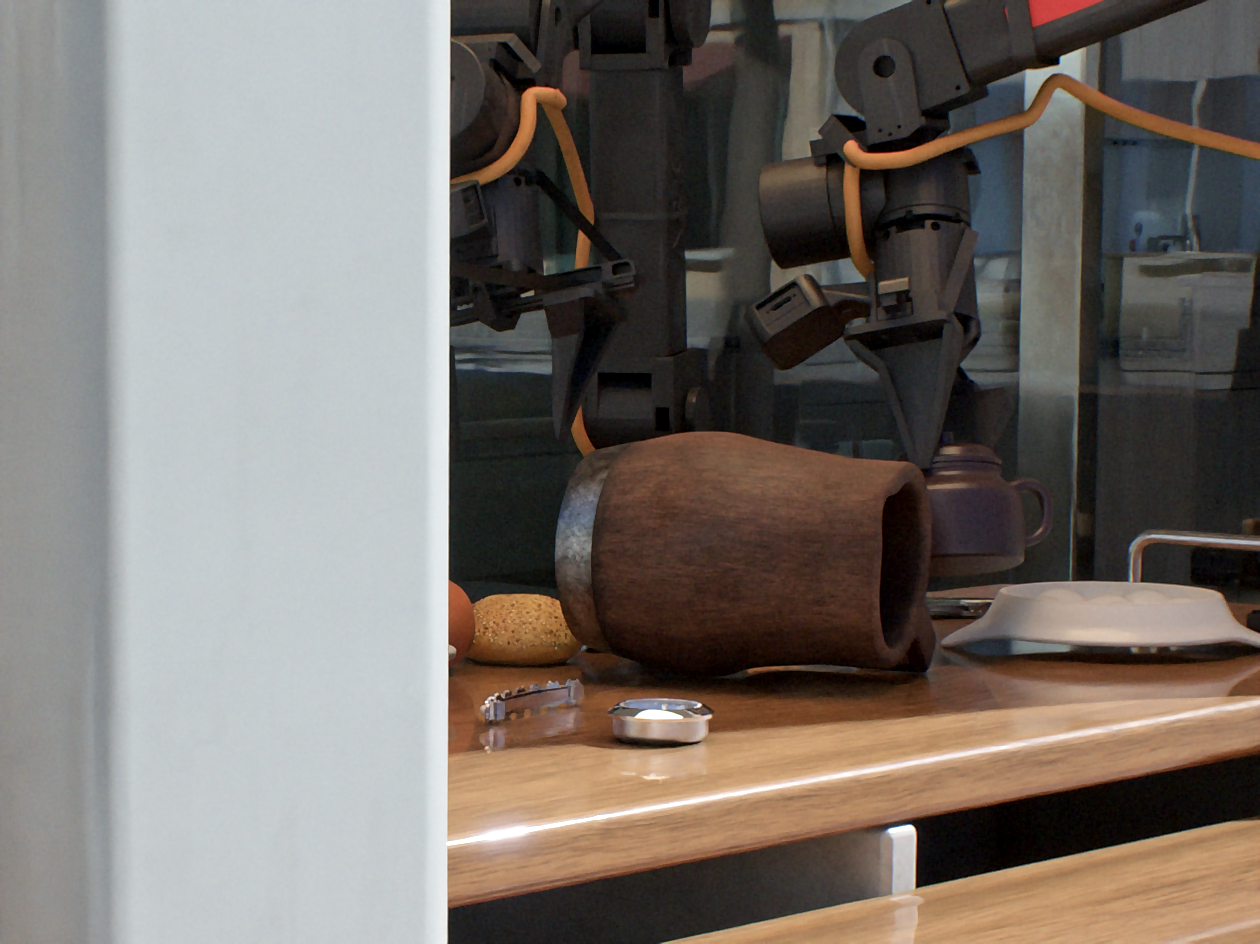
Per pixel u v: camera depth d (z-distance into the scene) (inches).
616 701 69.05
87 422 38.97
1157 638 75.08
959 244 77.04
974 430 77.97
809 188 78.16
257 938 41.24
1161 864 64.17
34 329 38.83
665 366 87.57
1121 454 272.42
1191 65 405.74
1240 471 272.33
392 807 42.67
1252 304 271.69
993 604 77.99
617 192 87.44
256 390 40.55
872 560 68.78
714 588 70.07
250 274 40.34
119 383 39.12
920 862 89.67
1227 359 269.77
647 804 56.65
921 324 74.35
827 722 66.04
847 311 78.23
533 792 57.62
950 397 78.58
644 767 60.37
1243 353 271.32
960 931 57.92
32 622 39.18
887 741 63.53
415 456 42.48
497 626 74.59
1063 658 76.23
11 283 38.87
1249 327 271.64
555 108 77.66
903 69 76.79
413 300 42.25
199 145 39.64
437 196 42.52
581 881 55.59
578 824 55.33
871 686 71.40
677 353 89.51
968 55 76.66
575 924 66.55
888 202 77.55
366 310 41.70
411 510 42.50
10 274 38.87
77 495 39.02
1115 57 394.73
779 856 62.81
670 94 87.05
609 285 75.89
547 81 77.38
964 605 84.24
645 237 87.38
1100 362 273.18
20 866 39.56
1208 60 408.17
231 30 39.85
